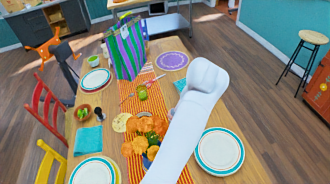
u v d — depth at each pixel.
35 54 3.613
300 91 2.084
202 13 4.175
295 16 2.114
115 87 1.239
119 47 1.092
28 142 1.871
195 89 0.456
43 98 2.193
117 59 1.190
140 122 0.583
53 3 3.291
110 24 4.203
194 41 3.151
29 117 2.171
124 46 1.119
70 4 3.452
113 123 1.008
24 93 2.582
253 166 0.764
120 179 0.774
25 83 2.794
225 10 4.280
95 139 0.938
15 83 2.840
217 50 2.883
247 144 0.846
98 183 0.758
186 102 0.345
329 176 1.325
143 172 0.795
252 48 2.878
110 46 1.112
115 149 0.893
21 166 1.649
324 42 1.531
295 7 2.072
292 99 2.001
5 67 3.374
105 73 1.334
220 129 0.887
